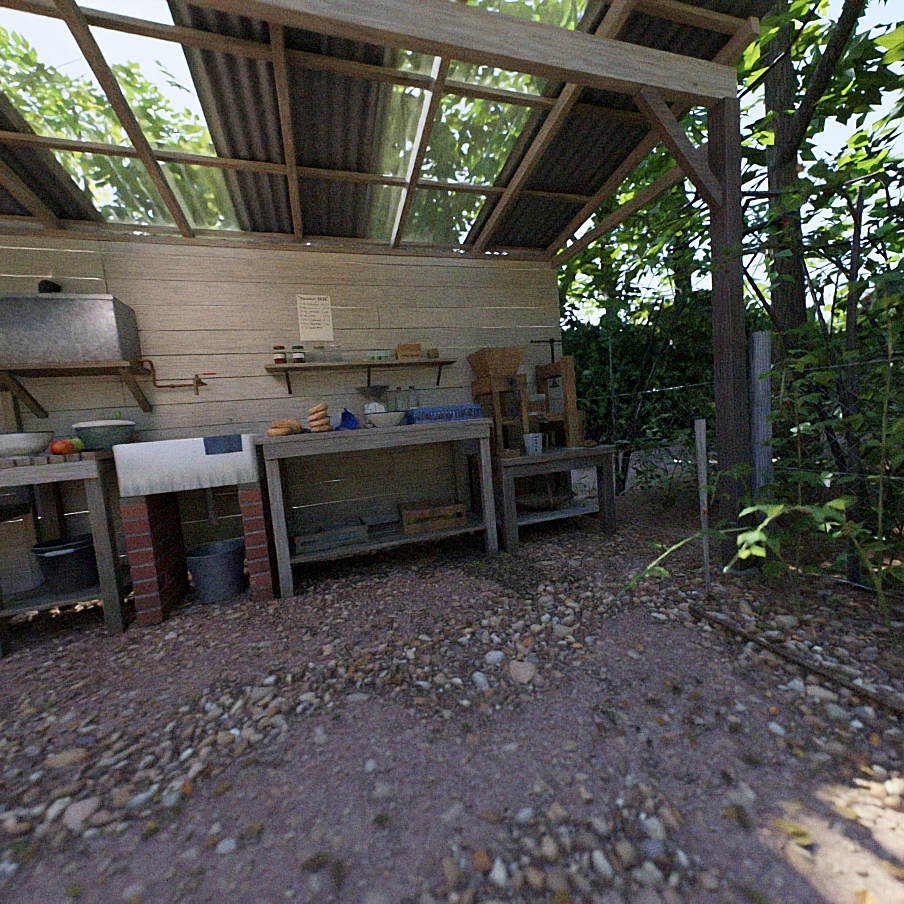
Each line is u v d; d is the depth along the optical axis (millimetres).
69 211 2314
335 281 2745
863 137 2106
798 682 1220
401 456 2938
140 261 2407
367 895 769
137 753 1202
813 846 791
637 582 2014
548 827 876
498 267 3105
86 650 1806
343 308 2767
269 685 1453
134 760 1177
